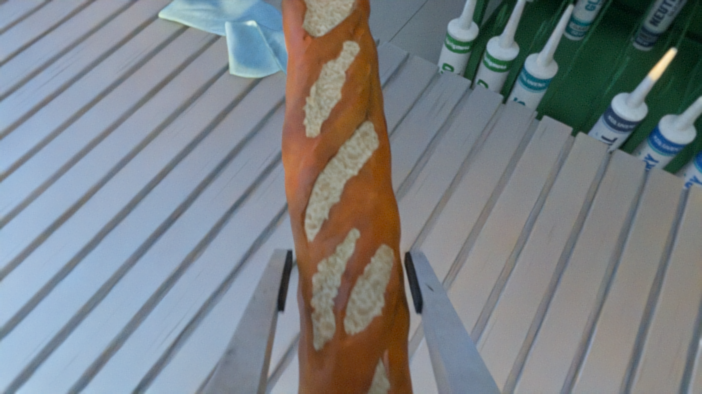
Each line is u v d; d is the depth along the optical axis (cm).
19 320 46.7
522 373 45.5
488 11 106.6
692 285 50.9
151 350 44.7
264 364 12.9
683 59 110.7
